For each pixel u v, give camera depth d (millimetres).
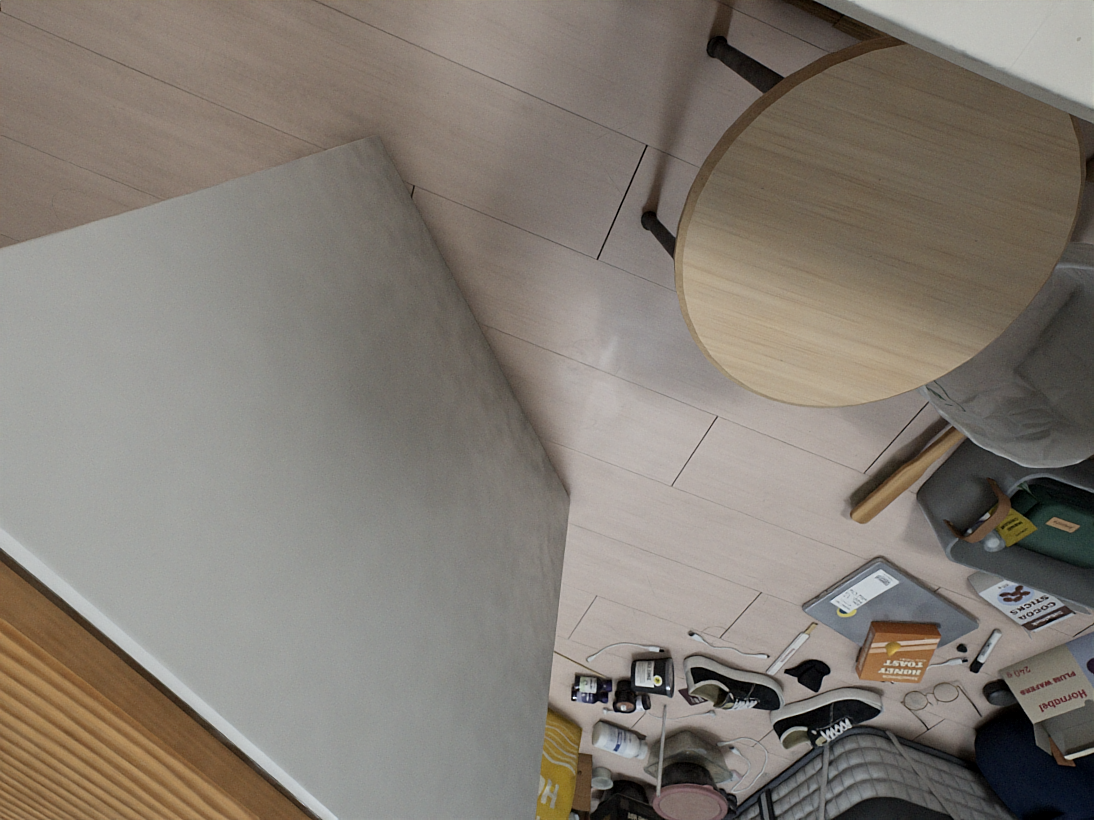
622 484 1195
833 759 1528
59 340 363
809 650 1395
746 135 441
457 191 924
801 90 421
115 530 358
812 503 1163
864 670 1342
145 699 364
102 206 1011
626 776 1805
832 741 1547
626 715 1630
